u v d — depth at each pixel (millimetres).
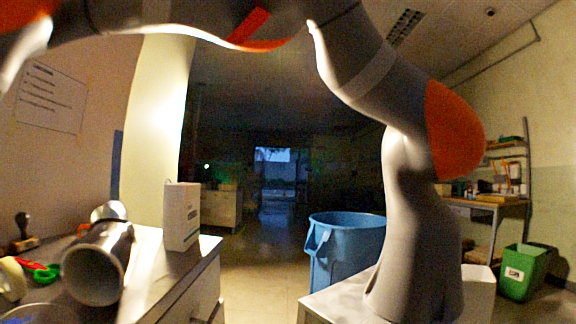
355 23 260
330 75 330
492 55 1839
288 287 1817
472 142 276
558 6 698
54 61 296
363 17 263
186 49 1286
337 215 1799
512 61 1534
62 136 356
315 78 3735
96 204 479
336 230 1261
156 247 413
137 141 893
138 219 898
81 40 360
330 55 300
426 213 344
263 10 264
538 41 1094
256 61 3206
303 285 1863
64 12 168
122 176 790
